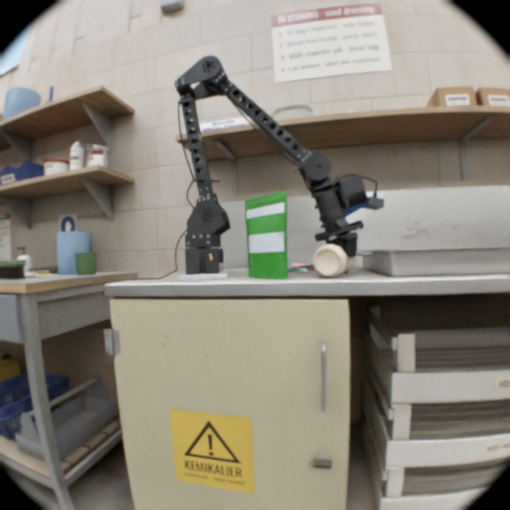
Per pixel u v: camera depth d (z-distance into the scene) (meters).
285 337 0.582
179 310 0.633
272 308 0.587
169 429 0.649
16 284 0.797
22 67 1.557
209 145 1.095
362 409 1.161
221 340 0.613
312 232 1.165
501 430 0.694
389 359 0.905
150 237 1.357
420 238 1.074
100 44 1.408
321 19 1.147
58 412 1.177
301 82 1.180
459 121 0.886
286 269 0.630
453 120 0.881
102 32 1.405
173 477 0.652
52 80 1.488
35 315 0.829
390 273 0.590
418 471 0.816
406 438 0.643
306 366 0.574
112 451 1.295
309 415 0.575
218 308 0.613
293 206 1.180
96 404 1.315
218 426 0.620
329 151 1.164
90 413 1.299
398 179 1.108
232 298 0.625
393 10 1.078
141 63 1.350
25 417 0.921
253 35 1.219
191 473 0.640
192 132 0.763
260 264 0.662
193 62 1.287
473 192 1.023
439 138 1.044
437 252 0.561
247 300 0.598
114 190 1.396
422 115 0.860
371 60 1.109
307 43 1.165
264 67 1.213
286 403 0.585
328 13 1.139
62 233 1.233
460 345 0.951
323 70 1.155
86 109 1.210
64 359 1.504
